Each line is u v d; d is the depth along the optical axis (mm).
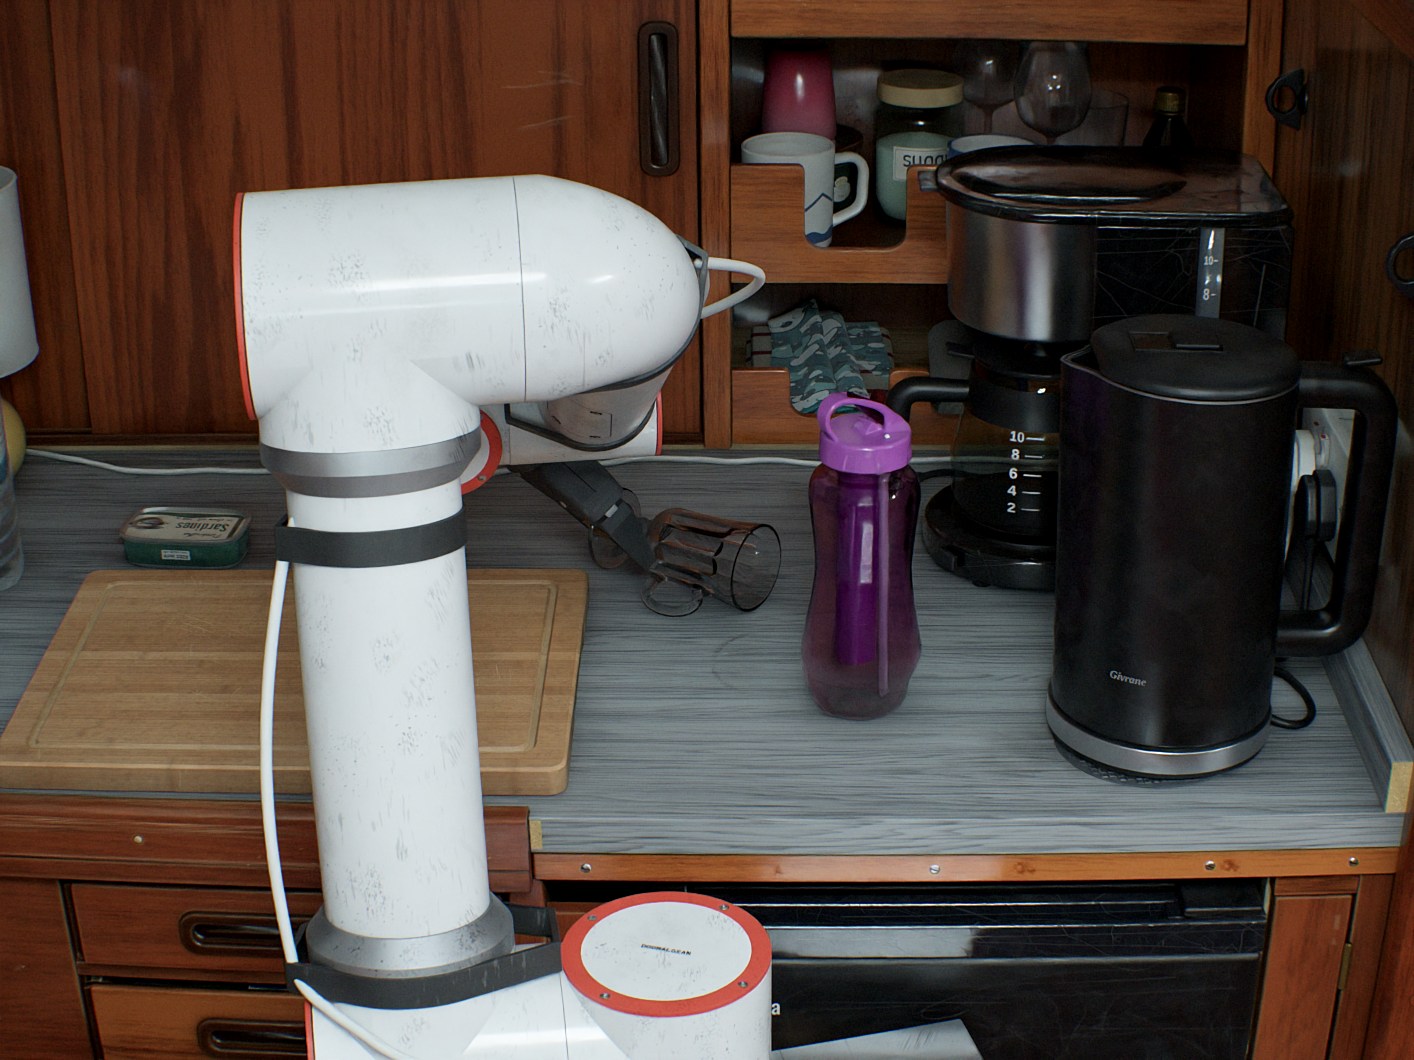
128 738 1541
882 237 2061
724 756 1566
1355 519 1512
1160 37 1878
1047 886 1576
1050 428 1748
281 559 1166
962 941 1541
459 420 1152
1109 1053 1581
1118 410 1451
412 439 1131
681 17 1886
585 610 1734
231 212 1962
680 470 2003
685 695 1643
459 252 1115
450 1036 1207
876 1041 1518
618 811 1503
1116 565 1484
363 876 1194
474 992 1208
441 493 1164
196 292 1994
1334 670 1635
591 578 1814
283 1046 1597
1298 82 1794
